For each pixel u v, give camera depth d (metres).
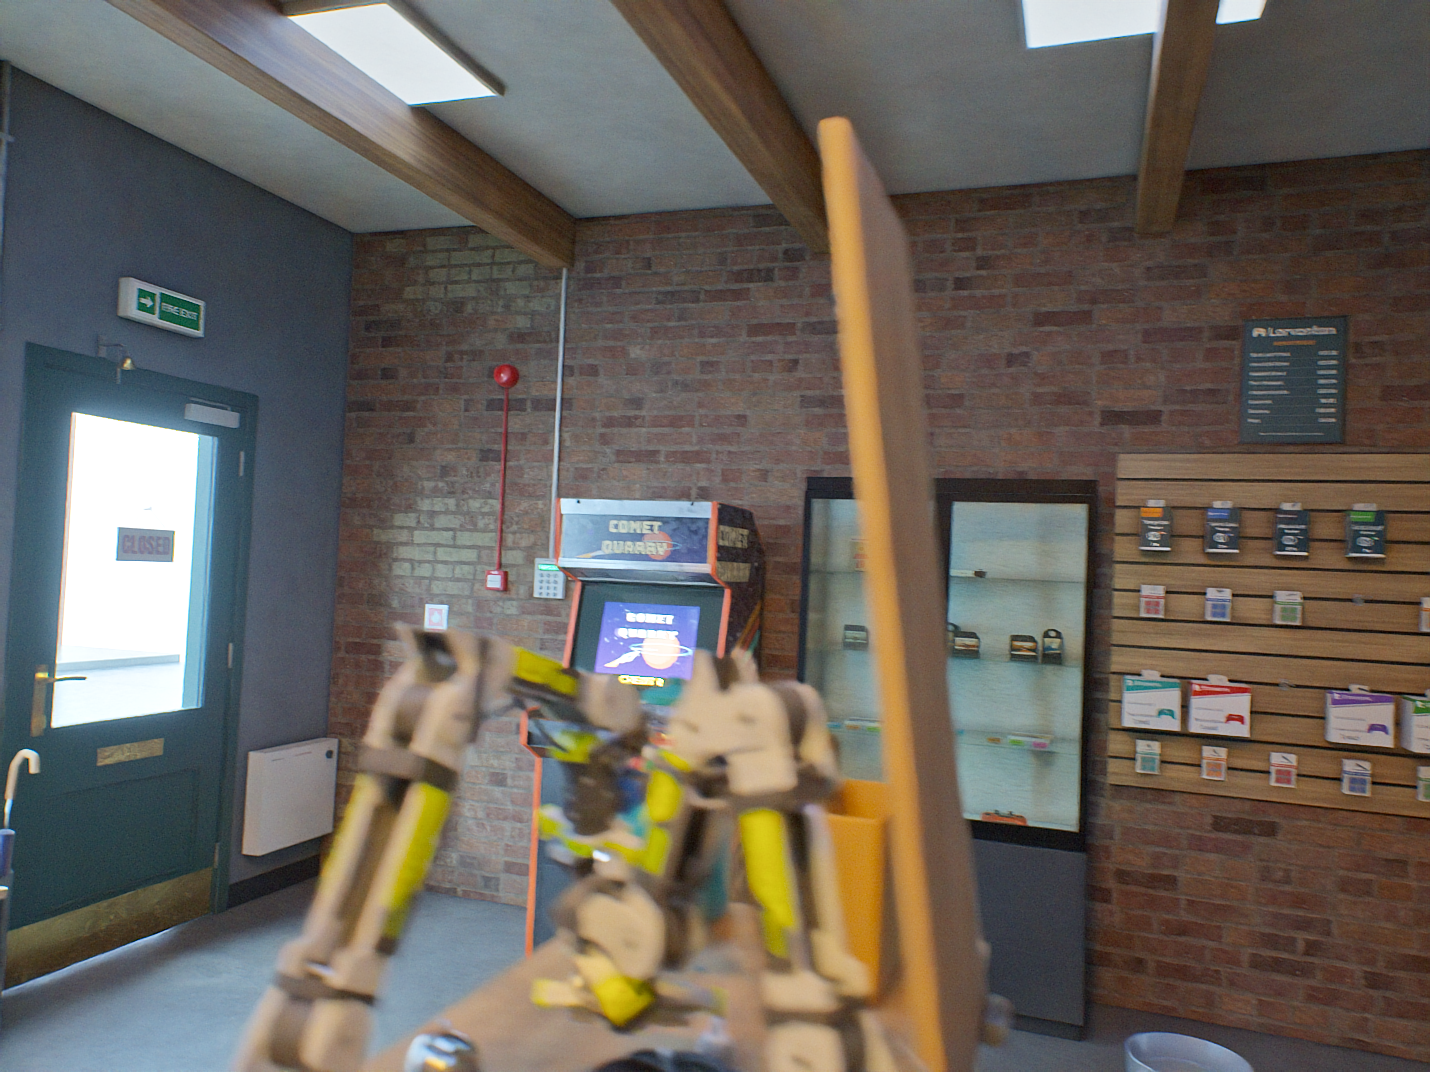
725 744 0.903
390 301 5.041
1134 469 3.915
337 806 5.015
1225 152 3.769
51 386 3.691
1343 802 3.660
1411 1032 3.602
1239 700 3.636
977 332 4.150
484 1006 1.361
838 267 1.110
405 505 4.966
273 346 4.646
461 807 4.799
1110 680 3.911
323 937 0.893
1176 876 3.843
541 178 4.277
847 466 4.294
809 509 3.881
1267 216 3.840
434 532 4.908
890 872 1.484
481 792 4.770
